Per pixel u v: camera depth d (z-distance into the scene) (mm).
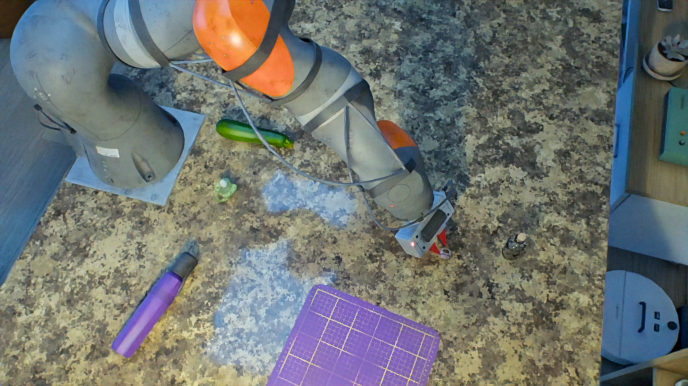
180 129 1335
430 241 1117
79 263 1211
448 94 1394
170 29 858
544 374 1077
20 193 2197
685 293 1935
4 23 2491
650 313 1826
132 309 1160
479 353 1099
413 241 1083
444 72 1426
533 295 1150
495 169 1290
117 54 902
